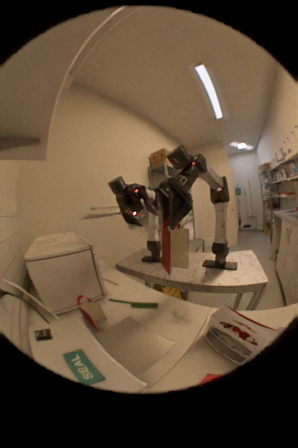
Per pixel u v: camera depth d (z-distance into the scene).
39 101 0.066
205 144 2.511
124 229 1.018
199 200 2.672
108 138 1.000
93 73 0.624
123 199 0.400
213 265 0.451
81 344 0.068
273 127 0.835
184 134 2.098
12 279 0.155
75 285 0.283
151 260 0.663
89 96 0.832
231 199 2.102
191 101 1.162
